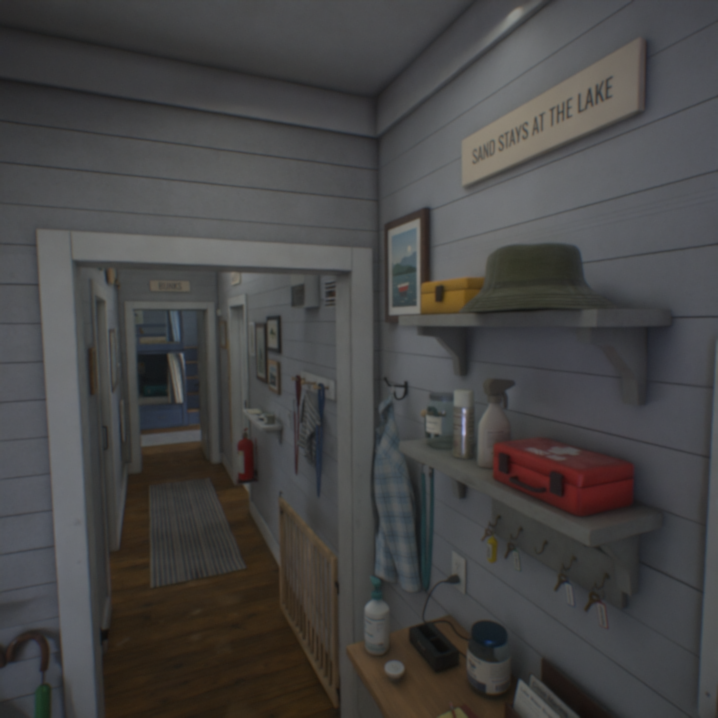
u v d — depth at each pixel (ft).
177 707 7.797
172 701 7.921
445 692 4.166
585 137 3.437
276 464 12.376
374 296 6.552
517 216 4.088
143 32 4.815
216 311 20.884
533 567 4.082
